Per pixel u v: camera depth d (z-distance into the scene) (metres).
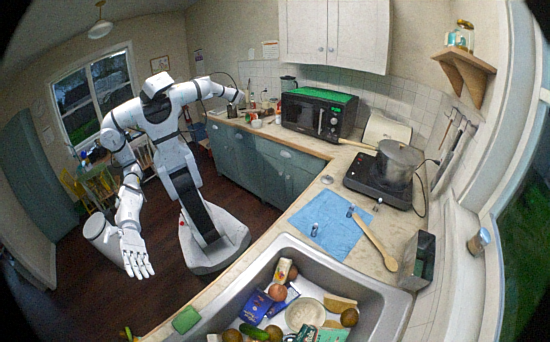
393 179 0.655
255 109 1.795
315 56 1.032
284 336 0.424
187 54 2.436
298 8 0.887
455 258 0.240
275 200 1.711
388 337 0.257
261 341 0.358
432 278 0.306
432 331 0.151
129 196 0.425
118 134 0.470
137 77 1.903
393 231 0.577
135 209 0.403
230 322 0.459
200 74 2.480
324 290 0.575
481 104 0.290
